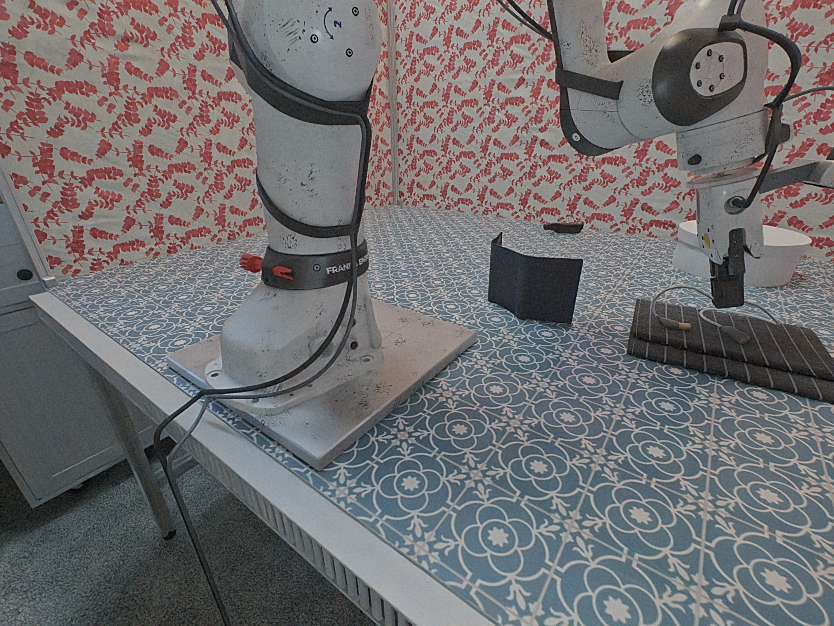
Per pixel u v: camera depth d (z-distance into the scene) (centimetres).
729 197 45.3
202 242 101.3
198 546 41.1
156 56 83.7
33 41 69.0
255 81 32.7
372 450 37.7
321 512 32.0
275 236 42.5
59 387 108.4
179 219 95.5
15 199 70.8
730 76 38.7
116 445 123.8
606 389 46.4
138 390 47.2
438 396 45.3
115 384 54.6
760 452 37.4
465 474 35.1
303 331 41.7
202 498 123.3
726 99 39.7
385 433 39.8
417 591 26.6
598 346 55.4
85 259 82.7
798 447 37.9
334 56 29.6
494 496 33.0
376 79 134.4
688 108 38.9
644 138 45.0
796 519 31.0
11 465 104.3
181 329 60.4
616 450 37.7
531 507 32.1
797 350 52.1
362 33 30.0
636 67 40.3
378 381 45.1
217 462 38.7
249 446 38.7
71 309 67.9
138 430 128.2
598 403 44.1
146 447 131.5
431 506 32.2
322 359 44.6
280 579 101.1
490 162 129.6
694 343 53.8
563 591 26.3
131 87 81.6
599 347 55.2
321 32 28.4
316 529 30.7
